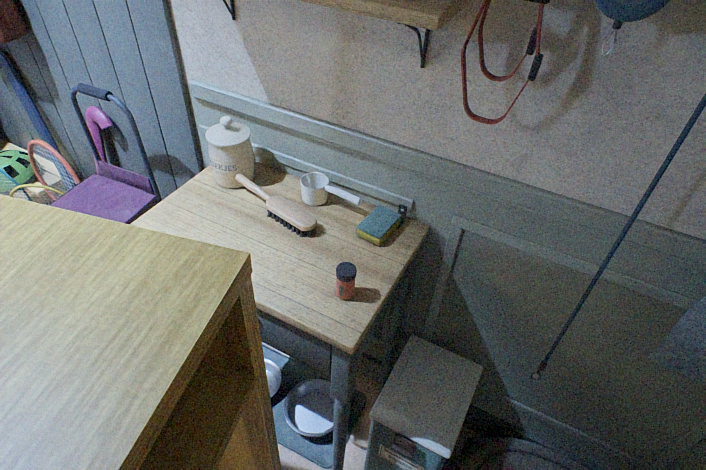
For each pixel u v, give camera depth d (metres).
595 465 1.386
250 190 1.208
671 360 0.923
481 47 0.780
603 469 1.379
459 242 1.126
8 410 0.490
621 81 0.756
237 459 1.155
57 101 1.595
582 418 1.293
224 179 1.186
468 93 0.893
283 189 1.216
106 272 0.633
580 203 0.907
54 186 1.661
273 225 1.114
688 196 0.812
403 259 1.048
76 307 0.589
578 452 1.393
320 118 1.105
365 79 0.983
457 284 1.215
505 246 1.067
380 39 0.913
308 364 1.051
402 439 1.161
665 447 1.205
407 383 1.257
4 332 0.559
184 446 0.735
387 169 1.099
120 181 1.465
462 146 0.967
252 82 1.140
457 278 1.202
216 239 1.073
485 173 0.968
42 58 1.484
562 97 0.815
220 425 0.762
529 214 0.986
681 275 0.904
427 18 0.679
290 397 1.573
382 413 1.198
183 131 1.358
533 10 0.756
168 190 1.592
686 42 0.686
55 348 0.545
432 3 0.709
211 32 1.109
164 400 0.513
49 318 0.575
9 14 1.346
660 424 1.165
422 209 1.121
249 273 0.685
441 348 1.347
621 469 1.344
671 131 0.764
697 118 0.685
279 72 1.082
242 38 1.075
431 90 0.926
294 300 0.952
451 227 1.102
